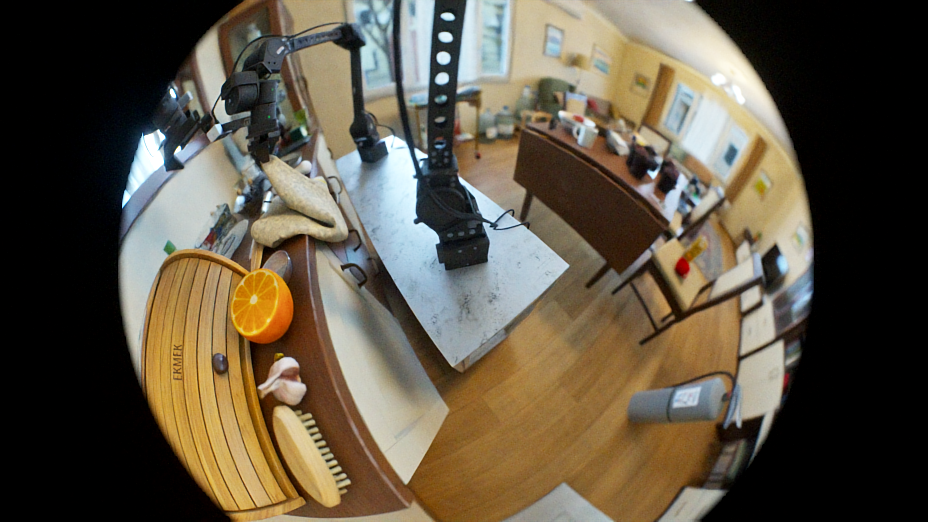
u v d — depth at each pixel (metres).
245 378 0.124
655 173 0.706
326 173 0.721
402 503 0.090
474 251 0.361
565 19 1.070
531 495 0.488
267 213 0.280
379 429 0.192
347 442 0.127
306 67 0.715
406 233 0.451
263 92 0.122
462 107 1.955
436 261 0.408
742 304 0.750
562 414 0.755
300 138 0.708
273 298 0.157
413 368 0.640
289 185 0.270
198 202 0.202
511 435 0.717
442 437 0.717
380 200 0.525
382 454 0.140
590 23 1.098
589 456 0.580
